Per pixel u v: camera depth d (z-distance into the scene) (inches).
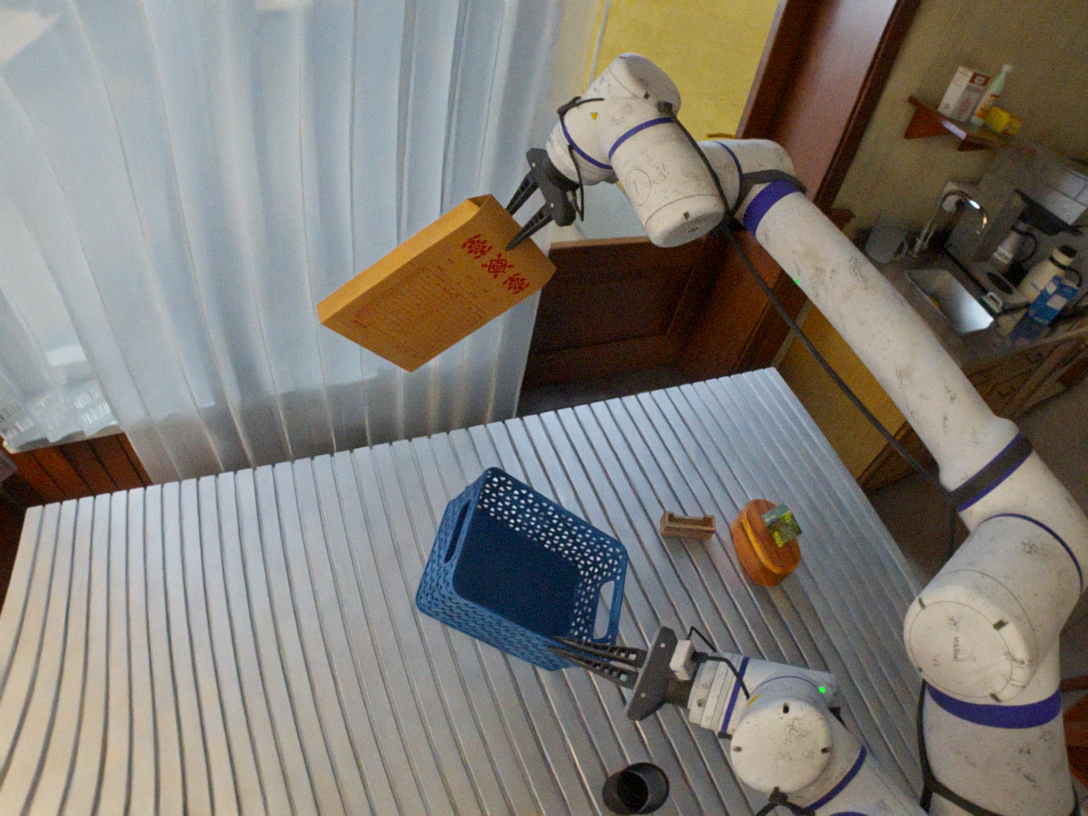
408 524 44.57
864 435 76.39
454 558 28.86
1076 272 69.34
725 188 26.05
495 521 36.15
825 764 17.45
